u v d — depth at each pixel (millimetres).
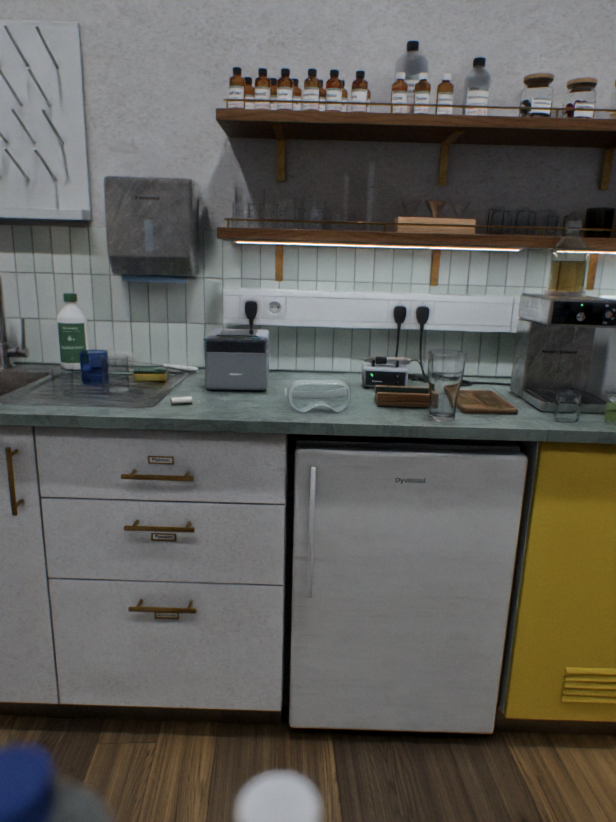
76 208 1829
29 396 1533
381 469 1417
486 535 1457
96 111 1773
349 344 1929
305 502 1441
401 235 1627
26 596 1509
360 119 1555
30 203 1827
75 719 1673
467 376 1948
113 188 1712
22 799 208
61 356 1851
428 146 1786
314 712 1593
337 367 1949
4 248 1866
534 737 1655
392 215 1837
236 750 1583
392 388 1580
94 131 1787
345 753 1584
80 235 1853
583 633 1517
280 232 1628
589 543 1454
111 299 1906
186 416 1372
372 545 1467
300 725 1604
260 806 248
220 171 1811
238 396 1581
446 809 1430
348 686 1571
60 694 1582
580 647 1528
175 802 1428
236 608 1511
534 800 1461
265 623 1521
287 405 1501
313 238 1631
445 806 1438
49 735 1615
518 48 1717
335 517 1450
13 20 1703
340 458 1411
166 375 1763
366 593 1501
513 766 1558
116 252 1757
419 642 1535
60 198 1823
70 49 1719
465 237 1626
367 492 1432
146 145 1795
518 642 1526
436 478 1421
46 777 217
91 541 1468
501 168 1799
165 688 1574
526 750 1611
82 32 1720
